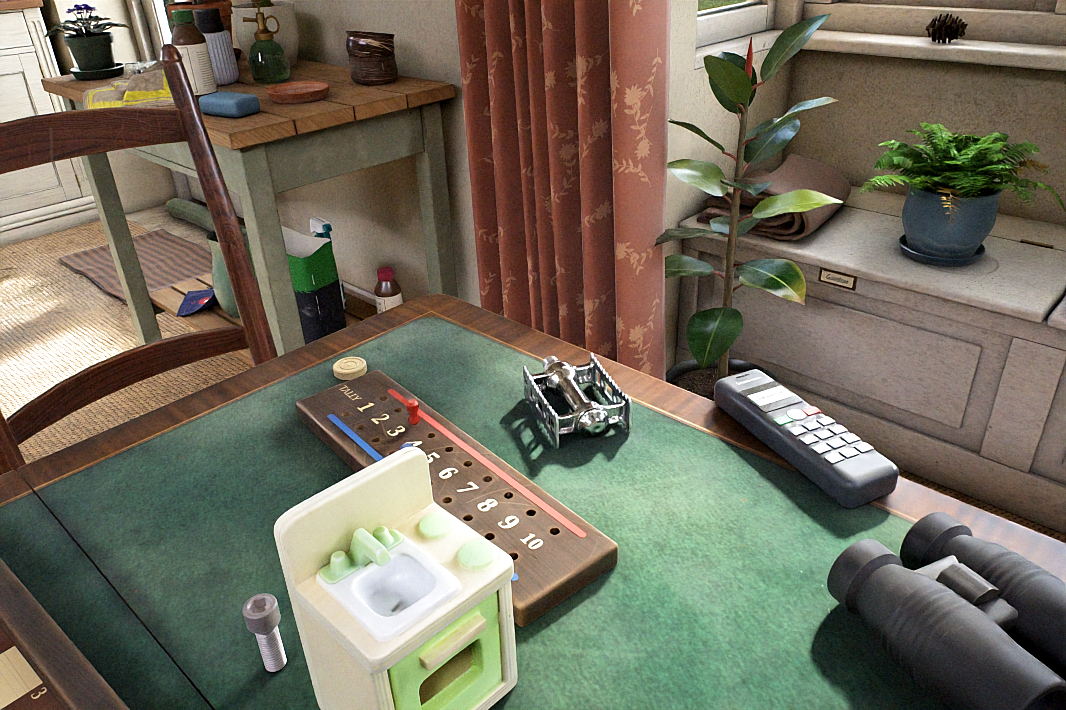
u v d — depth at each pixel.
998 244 1.659
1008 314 1.424
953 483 1.647
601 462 0.601
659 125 1.297
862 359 1.691
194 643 0.464
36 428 0.989
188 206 3.257
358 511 0.385
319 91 1.516
